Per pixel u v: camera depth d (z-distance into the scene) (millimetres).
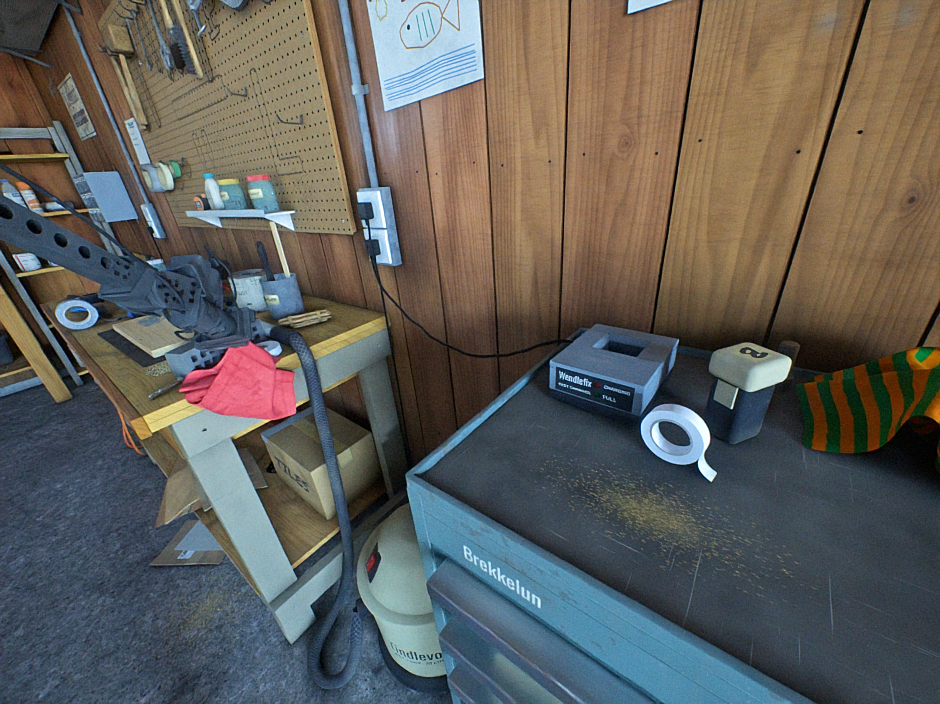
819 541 299
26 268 2554
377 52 758
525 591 331
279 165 1090
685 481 365
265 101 1009
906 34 369
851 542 296
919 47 367
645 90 518
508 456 416
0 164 359
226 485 868
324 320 1067
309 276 1294
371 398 1166
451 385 1053
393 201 902
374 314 1102
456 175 764
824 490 343
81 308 1395
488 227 768
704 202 528
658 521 327
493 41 615
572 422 462
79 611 1262
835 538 300
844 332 492
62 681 1076
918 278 431
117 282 504
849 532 303
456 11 629
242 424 830
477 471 398
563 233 682
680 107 502
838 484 347
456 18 634
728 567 286
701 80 478
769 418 441
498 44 612
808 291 498
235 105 1105
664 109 514
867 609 252
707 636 246
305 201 1082
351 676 971
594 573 290
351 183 970
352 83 833
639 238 600
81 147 2482
